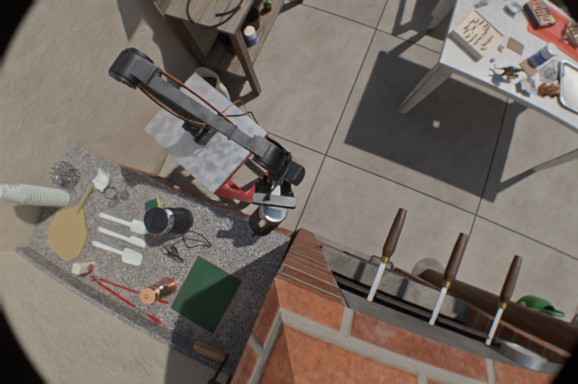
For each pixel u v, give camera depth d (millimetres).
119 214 1150
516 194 1967
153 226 931
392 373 286
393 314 394
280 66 2142
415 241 1953
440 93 2077
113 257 1129
